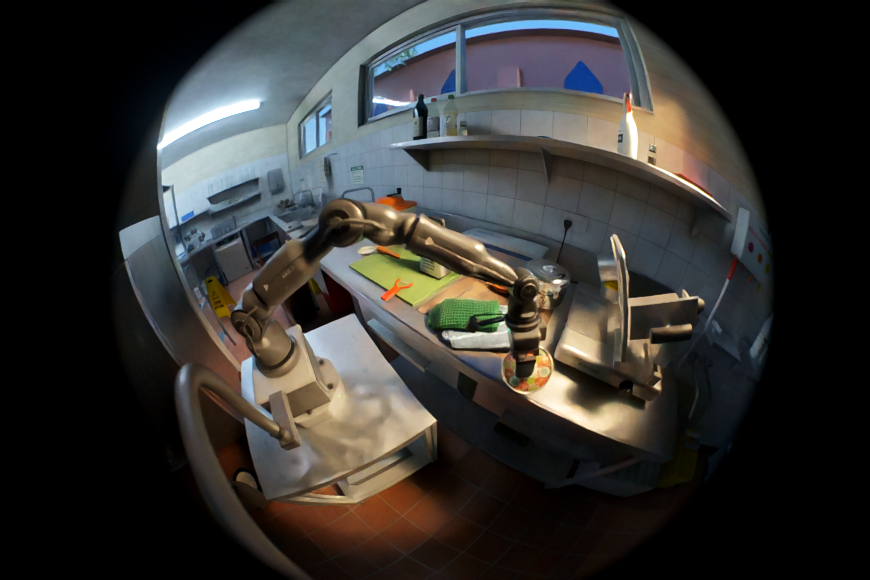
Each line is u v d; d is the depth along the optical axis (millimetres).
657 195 428
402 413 460
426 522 537
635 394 306
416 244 276
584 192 653
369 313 760
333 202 235
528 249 801
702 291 366
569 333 457
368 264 901
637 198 501
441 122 895
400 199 1057
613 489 420
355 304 926
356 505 576
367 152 1372
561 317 619
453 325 531
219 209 1979
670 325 202
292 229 1590
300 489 225
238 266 2483
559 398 378
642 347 378
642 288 605
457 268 295
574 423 319
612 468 309
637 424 257
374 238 262
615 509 316
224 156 1712
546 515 487
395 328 656
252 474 446
